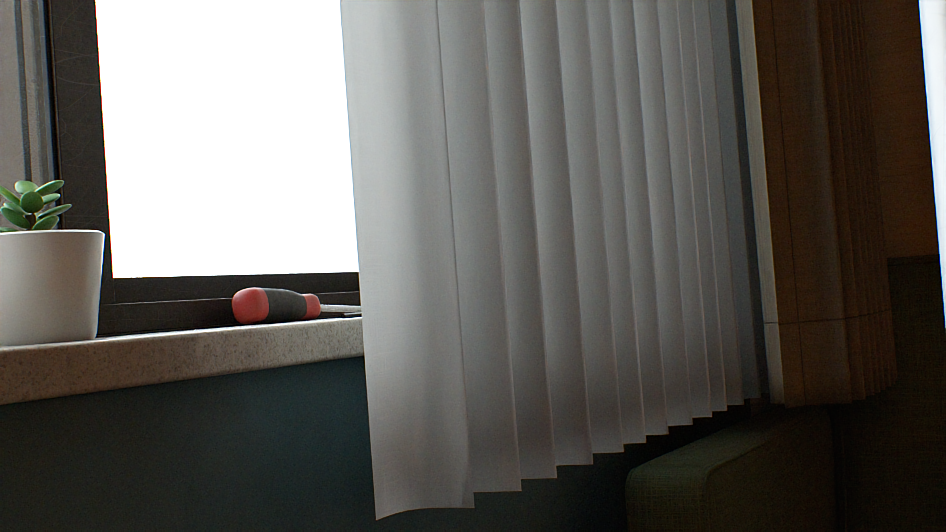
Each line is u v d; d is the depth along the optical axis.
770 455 1.673
